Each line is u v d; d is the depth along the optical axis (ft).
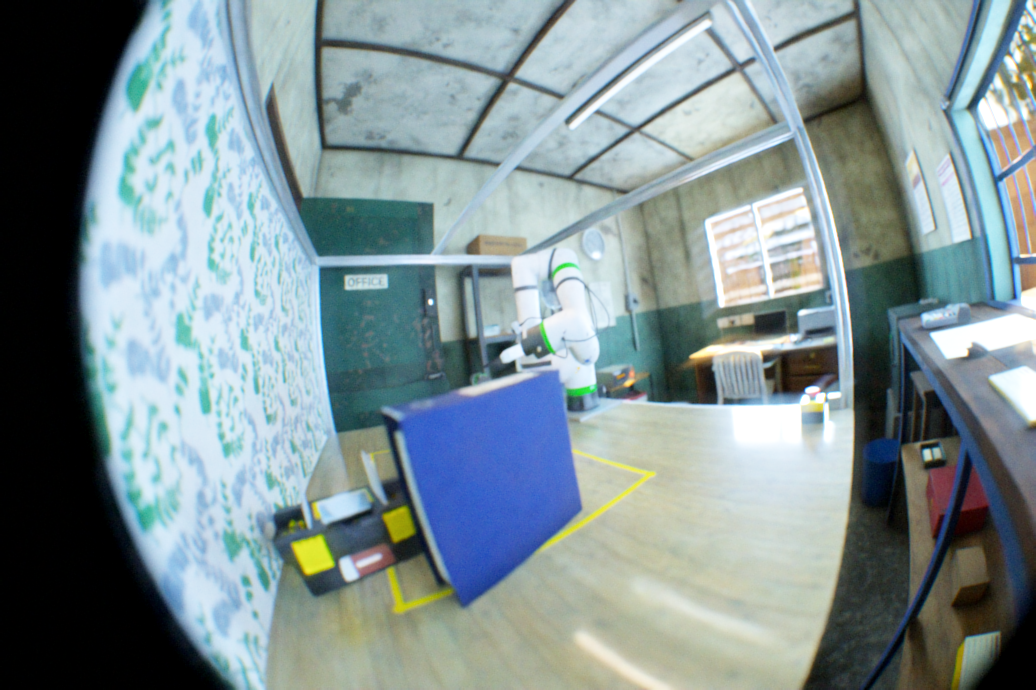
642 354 10.935
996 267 1.307
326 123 4.028
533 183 8.811
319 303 3.674
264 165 1.126
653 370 11.230
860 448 4.657
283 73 1.636
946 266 2.924
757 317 8.249
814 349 5.830
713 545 1.132
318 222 3.762
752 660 0.443
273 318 1.560
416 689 0.321
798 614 0.549
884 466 2.858
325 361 3.606
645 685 0.458
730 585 0.839
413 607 0.741
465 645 0.607
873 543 2.208
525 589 0.991
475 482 1.119
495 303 7.414
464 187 7.233
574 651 0.637
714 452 2.146
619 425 3.267
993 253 1.337
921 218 3.841
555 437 1.641
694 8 1.203
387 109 4.575
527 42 4.175
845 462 1.336
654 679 0.477
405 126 5.286
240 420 0.729
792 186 7.794
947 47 1.017
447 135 6.114
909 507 1.501
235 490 0.460
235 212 0.830
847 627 1.253
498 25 3.657
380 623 0.571
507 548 1.141
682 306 11.106
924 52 1.544
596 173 9.814
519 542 1.214
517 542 1.204
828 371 5.523
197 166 0.369
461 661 0.521
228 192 0.711
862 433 5.162
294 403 1.826
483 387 1.424
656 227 11.851
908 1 1.255
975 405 0.597
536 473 1.448
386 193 5.749
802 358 6.030
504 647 0.634
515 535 1.209
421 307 5.113
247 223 1.021
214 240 0.613
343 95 3.651
